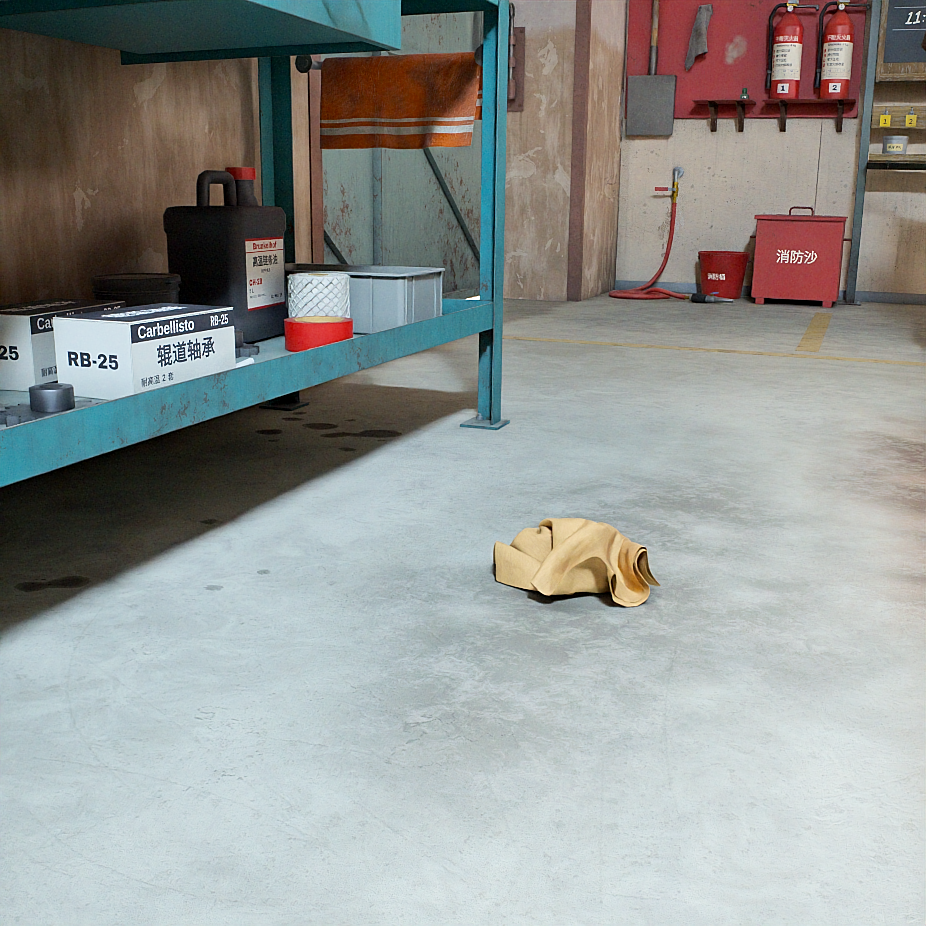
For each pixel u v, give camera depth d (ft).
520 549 4.087
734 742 2.874
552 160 15.174
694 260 17.188
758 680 3.252
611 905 2.194
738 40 16.075
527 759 2.777
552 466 5.858
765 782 2.673
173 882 2.246
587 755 2.801
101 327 3.955
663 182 17.066
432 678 3.245
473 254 15.308
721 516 4.962
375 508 5.021
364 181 11.817
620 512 5.007
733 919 2.151
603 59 15.569
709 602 3.889
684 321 13.147
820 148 16.082
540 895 2.225
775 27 15.483
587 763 2.760
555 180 15.229
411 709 3.044
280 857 2.343
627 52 16.718
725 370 9.319
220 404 3.885
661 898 2.218
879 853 2.374
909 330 12.634
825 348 10.876
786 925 2.132
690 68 16.432
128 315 4.116
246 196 5.744
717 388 8.402
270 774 2.685
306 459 5.945
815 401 7.910
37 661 3.313
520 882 2.268
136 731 2.889
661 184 17.085
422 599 3.887
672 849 2.390
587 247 15.787
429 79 6.814
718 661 3.386
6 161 5.082
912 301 16.117
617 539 4.140
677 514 4.986
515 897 2.218
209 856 2.340
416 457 6.023
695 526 4.804
